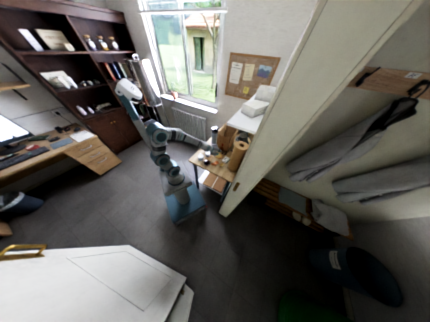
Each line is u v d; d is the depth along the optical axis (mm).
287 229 1555
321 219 1184
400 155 754
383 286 932
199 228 1505
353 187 946
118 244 1342
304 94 288
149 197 1759
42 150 1342
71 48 1386
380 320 896
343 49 215
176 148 2592
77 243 1328
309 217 1263
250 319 1026
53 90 1355
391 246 1016
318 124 868
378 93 630
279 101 326
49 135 1547
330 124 831
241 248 1381
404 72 542
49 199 1655
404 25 479
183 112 2194
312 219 1250
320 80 257
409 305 814
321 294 1156
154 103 1940
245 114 809
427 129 628
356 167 935
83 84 1593
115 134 2134
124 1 1462
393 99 619
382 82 591
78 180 1894
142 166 2175
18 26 1170
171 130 626
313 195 1379
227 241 1422
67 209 1576
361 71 601
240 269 1251
